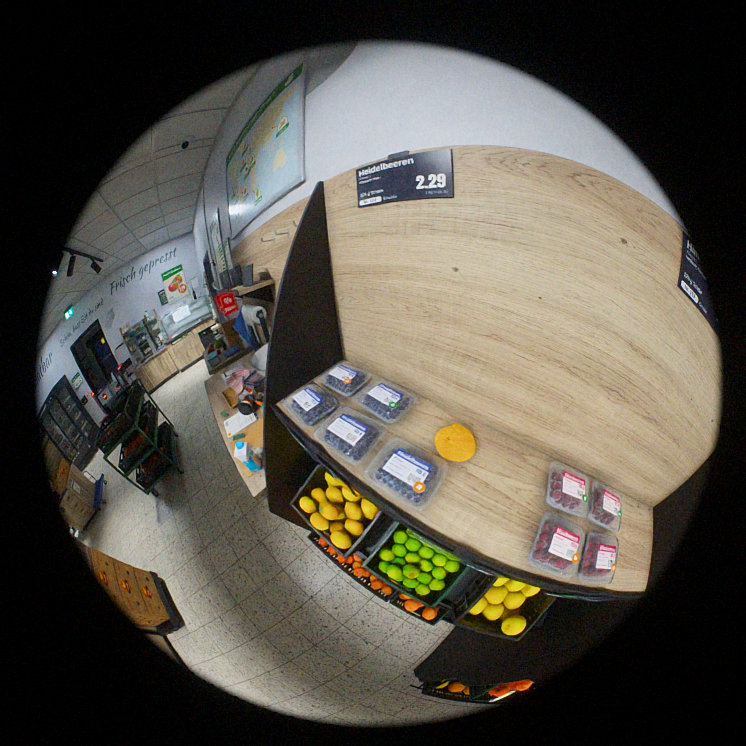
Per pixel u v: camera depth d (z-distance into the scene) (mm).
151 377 2371
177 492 1129
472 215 204
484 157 122
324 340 549
